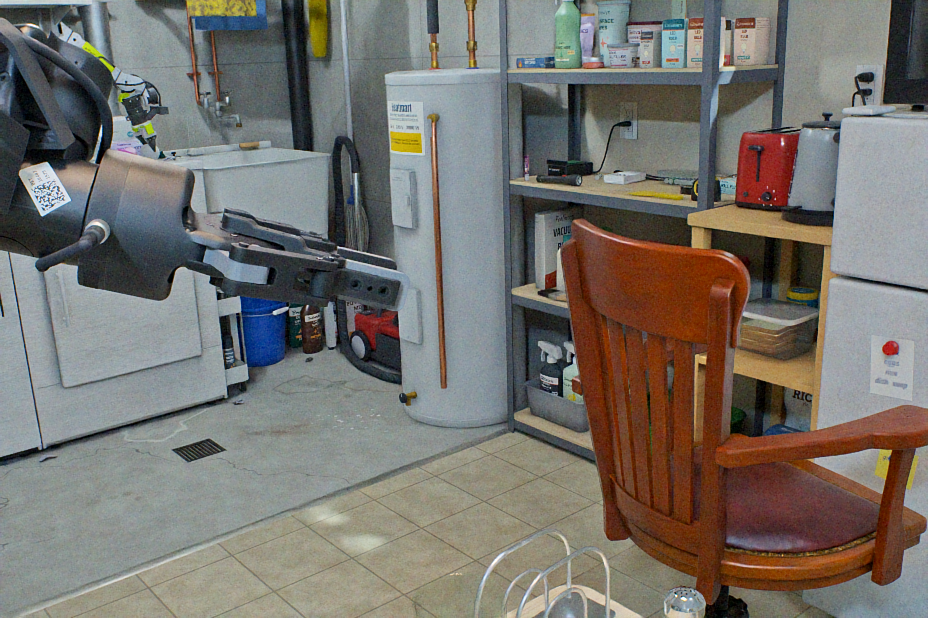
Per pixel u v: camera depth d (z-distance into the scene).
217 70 4.019
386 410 3.373
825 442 1.345
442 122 2.901
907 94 1.768
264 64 4.193
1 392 2.954
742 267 1.248
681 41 2.329
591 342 1.584
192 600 2.224
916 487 1.793
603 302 1.473
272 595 2.235
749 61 2.416
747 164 2.247
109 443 3.162
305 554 2.415
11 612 2.190
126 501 2.739
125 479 2.884
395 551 2.416
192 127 4.033
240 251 0.449
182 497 2.753
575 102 3.043
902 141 1.678
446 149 2.923
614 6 2.726
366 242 4.116
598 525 2.511
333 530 2.533
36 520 2.640
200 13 3.500
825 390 1.905
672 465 1.712
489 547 2.419
